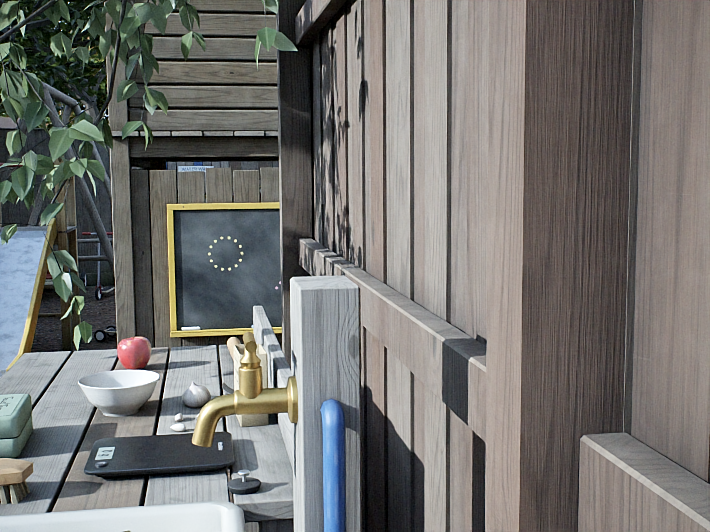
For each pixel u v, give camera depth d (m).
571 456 0.642
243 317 4.494
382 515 1.593
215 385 1.884
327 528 0.852
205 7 4.311
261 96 4.403
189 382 1.912
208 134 4.340
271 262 4.488
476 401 0.886
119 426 1.587
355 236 1.797
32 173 1.699
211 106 4.368
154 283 4.411
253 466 1.367
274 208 4.455
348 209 1.908
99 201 10.190
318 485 0.870
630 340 0.639
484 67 0.957
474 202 1.005
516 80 0.621
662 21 0.588
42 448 1.464
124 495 1.249
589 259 0.628
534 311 0.625
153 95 1.862
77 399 1.777
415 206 1.309
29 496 1.248
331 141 2.091
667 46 0.582
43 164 2.118
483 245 0.977
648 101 0.609
